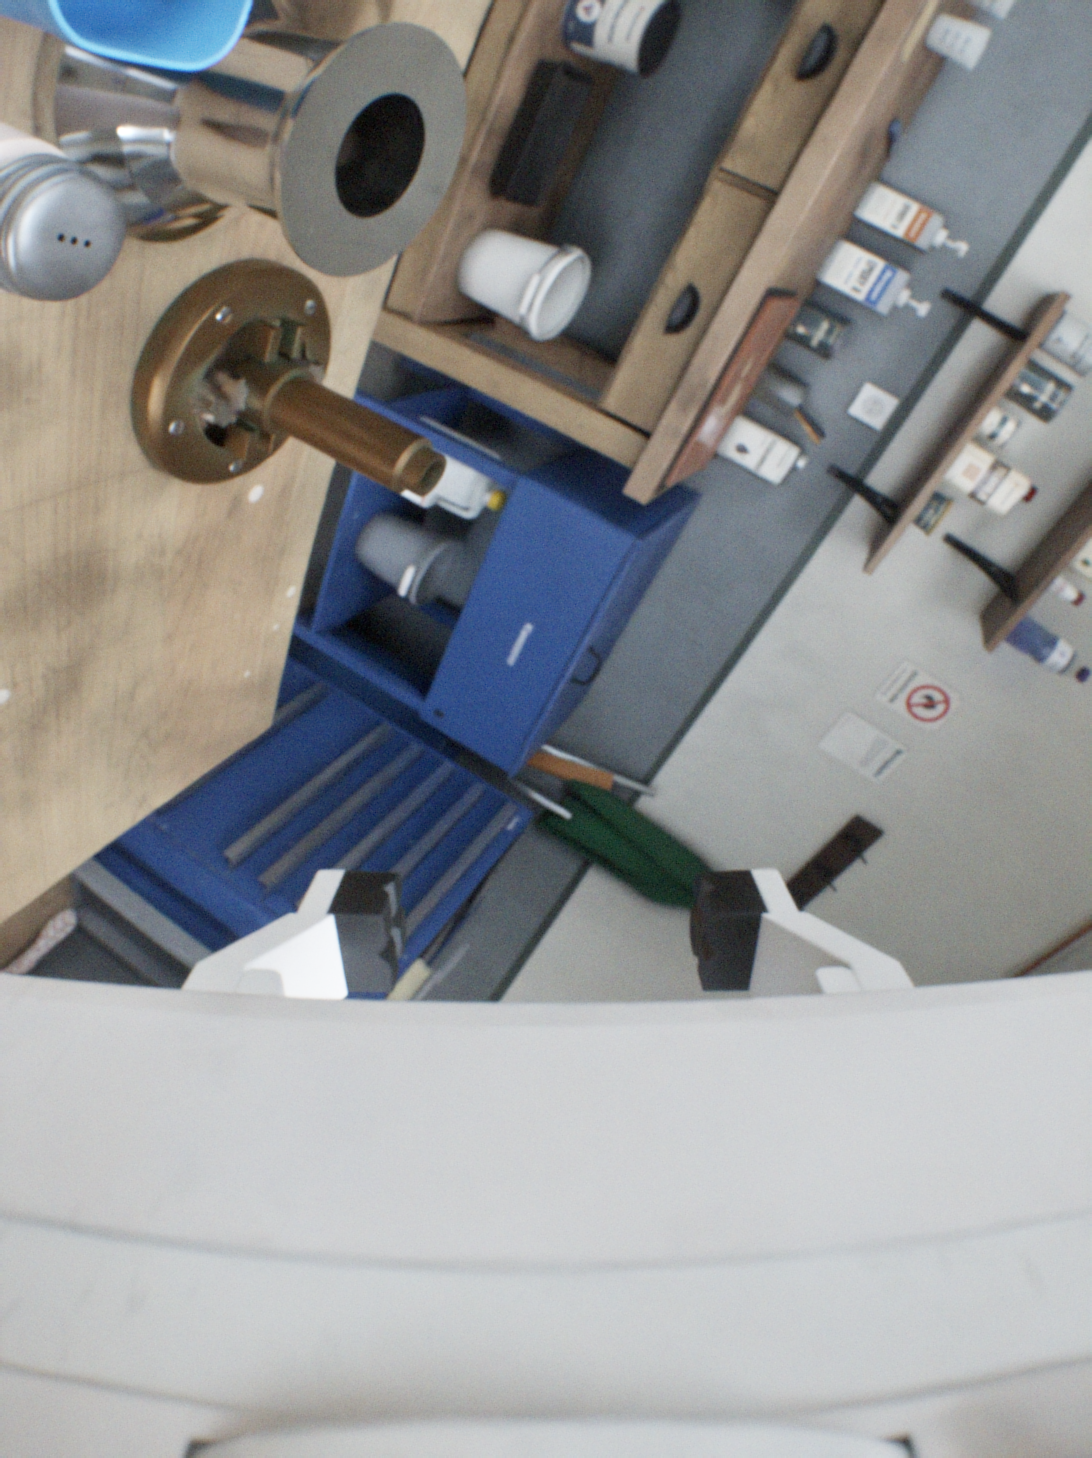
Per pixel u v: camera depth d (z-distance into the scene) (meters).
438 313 1.512
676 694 2.254
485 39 1.115
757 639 2.063
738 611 2.044
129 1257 0.060
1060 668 1.634
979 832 2.069
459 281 1.477
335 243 0.249
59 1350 0.050
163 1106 0.075
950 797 2.055
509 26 1.088
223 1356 0.052
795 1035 0.088
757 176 1.088
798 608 1.970
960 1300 0.056
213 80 0.206
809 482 1.790
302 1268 0.061
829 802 2.228
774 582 1.960
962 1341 0.052
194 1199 0.065
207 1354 0.052
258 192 0.231
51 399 0.301
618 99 1.470
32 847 0.487
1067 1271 0.057
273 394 0.371
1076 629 1.686
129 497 0.387
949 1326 0.054
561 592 1.667
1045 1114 0.073
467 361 1.457
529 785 2.673
